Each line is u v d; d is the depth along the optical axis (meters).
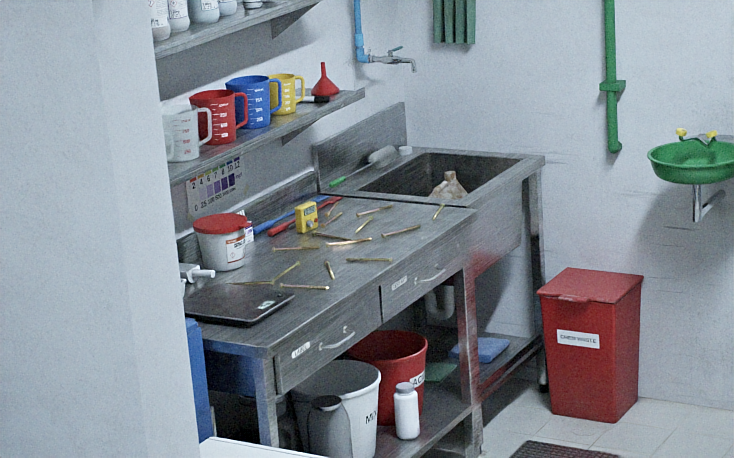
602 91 5.531
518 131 5.732
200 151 4.623
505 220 5.570
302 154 5.362
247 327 4.304
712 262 5.522
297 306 4.425
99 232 2.506
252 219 5.101
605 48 5.420
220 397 5.083
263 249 4.913
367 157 5.682
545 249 5.821
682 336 5.660
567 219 5.742
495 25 5.653
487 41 5.686
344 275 4.636
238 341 4.213
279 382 4.267
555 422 5.661
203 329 4.314
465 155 5.754
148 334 2.560
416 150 5.852
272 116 4.954
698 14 5.287
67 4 2.402
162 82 4.684
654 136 5.488
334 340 4.477
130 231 2.497
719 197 5.372
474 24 5.658
